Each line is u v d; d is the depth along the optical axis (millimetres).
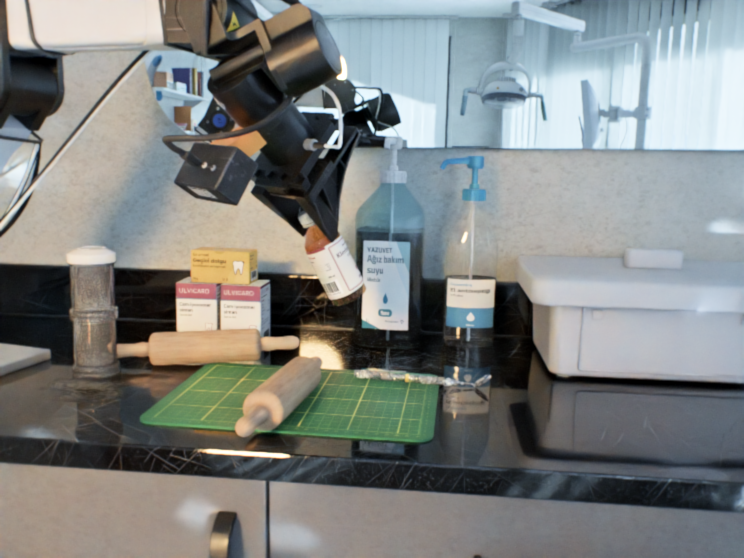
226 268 1017
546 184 1100
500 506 666
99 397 803
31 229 1201
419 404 794
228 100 670
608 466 647
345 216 1141
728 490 621
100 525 714
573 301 863
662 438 716
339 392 829
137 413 756
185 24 658
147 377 879
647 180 1083
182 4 656
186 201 1165
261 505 692
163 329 1123
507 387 869
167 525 706
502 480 641
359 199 1134
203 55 653
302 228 815
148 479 700
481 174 1107
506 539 671
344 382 867
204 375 883
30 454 687
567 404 812
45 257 1207
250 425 654
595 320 884
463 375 914
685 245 1092
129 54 1135
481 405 803
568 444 696
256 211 1155
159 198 1169
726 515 645
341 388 844
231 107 677
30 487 716
